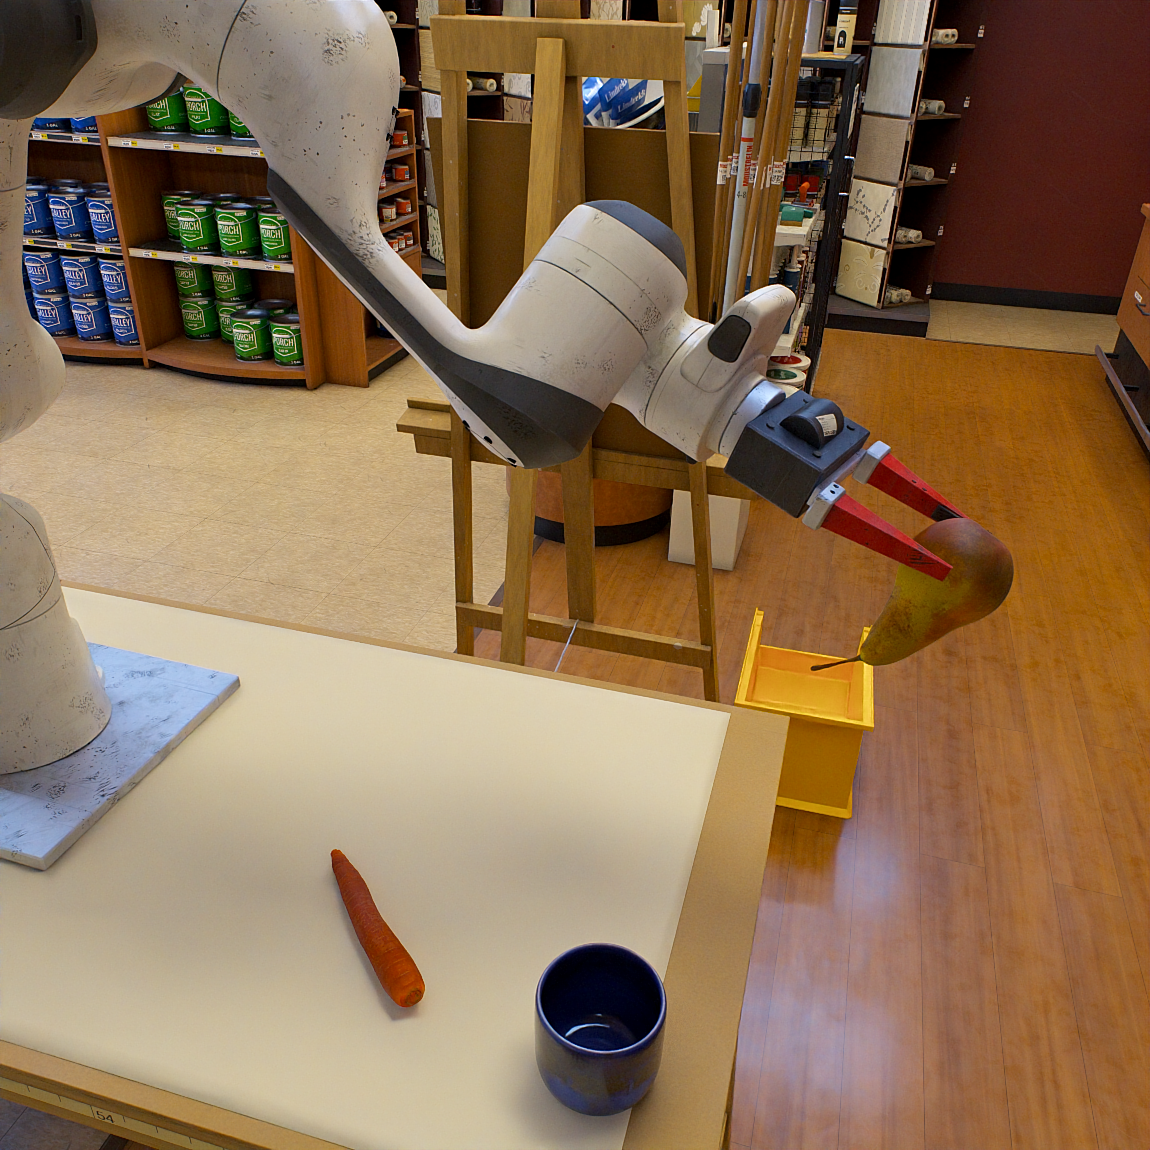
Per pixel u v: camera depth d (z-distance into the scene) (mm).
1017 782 2273
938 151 5215
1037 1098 1615
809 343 3864
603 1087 641
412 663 1118
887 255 5242
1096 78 5350
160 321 4592
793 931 1889
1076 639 2801
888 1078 1636
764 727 1036
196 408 4175
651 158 1336
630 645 1882
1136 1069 1665
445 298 5814
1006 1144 1548
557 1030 711
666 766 978
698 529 1673
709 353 680
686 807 929
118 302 4471
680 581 3025
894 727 2435
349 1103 674
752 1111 1581
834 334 5371
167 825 893
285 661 1116
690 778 964
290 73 592
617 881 848
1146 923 1931
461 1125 662
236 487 3520
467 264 1507
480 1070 696
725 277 2980
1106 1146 1551
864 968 1821
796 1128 1560
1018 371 4888
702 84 3011
